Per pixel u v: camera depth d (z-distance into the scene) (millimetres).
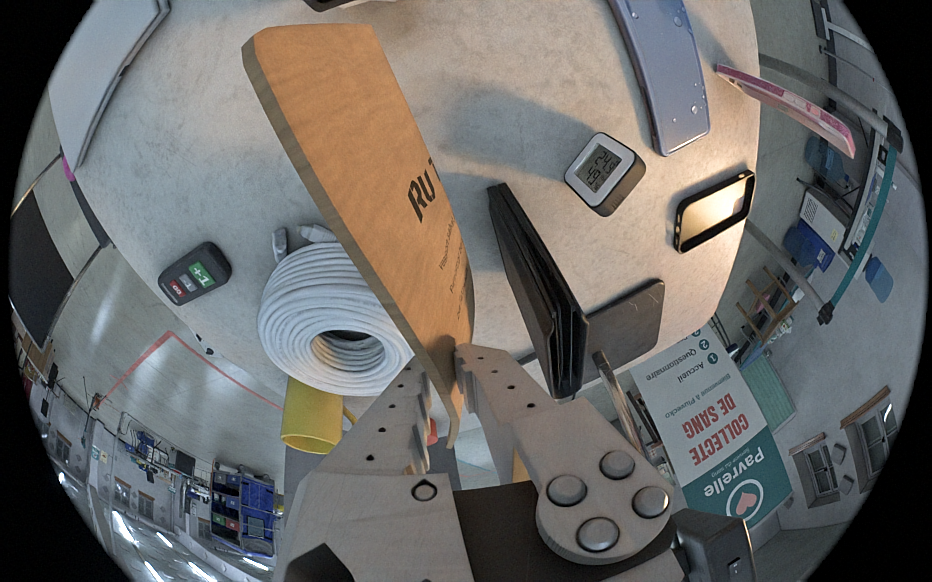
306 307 193
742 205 281
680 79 164
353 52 64
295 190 194
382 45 143
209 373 1492
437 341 91
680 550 153
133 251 172
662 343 470
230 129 149
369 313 205
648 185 242
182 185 159
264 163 174
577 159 213
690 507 771
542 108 187
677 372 1299
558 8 138
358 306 201
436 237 101
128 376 1440
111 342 1113
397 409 73
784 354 2335
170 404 1812
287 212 203
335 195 55
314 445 316
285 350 221
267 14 105
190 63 103
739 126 204
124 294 918
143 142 119
